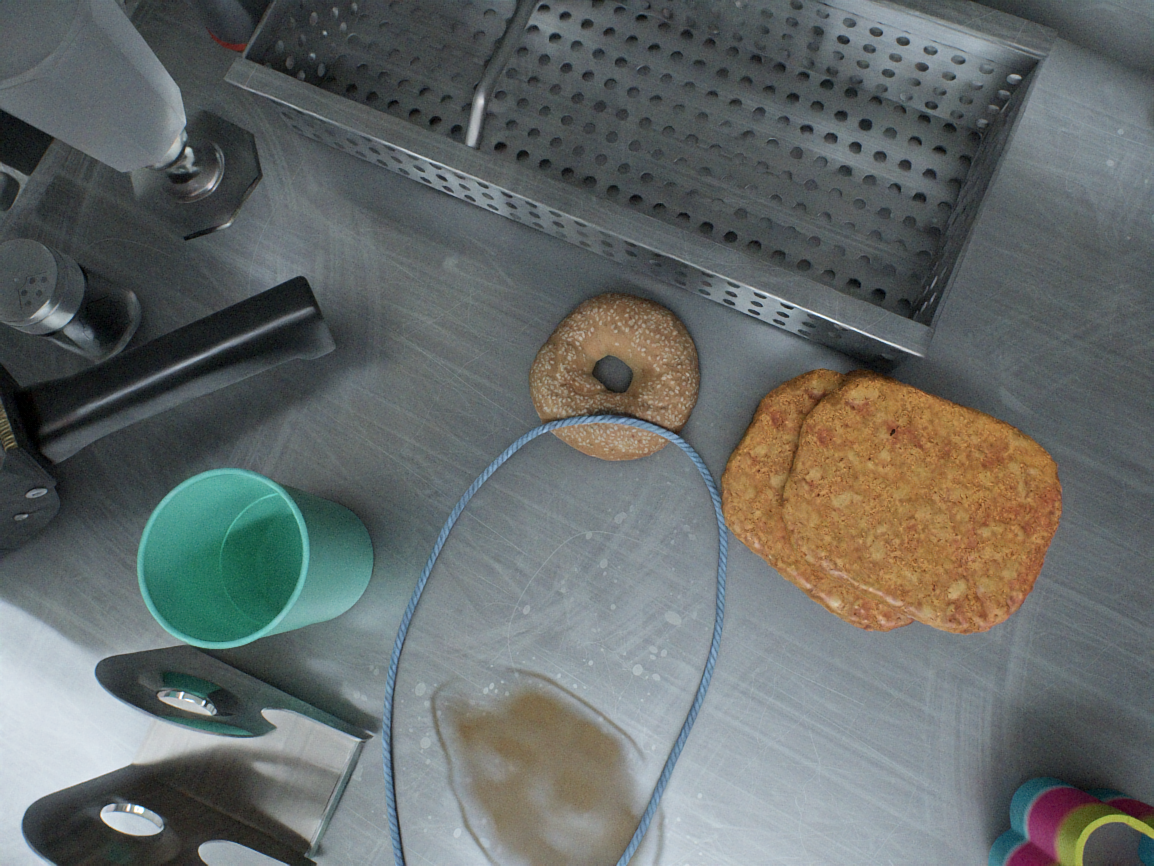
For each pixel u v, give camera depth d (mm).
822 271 446
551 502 443
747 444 399
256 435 464
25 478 387
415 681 434
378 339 467
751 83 472
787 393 400
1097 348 431
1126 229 440
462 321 464
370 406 461
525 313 461
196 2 457
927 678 412
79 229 494
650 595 430
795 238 451
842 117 464
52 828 355
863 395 385
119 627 453
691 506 436
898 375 438
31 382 481
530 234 469
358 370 465
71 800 382
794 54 458
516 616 435
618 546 436
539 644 431
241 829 421
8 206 586
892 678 414
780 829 407
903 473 379
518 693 428
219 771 434
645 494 439
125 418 409
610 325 431
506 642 433
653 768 416
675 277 441
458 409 456
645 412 419
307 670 440
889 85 449
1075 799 363
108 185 498
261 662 443
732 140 463
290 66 461
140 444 469
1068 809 358
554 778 419
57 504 431
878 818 404
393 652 433
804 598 423
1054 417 427
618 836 412
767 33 453
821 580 385
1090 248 440
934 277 411
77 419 394
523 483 446
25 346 485
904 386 385
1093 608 411
